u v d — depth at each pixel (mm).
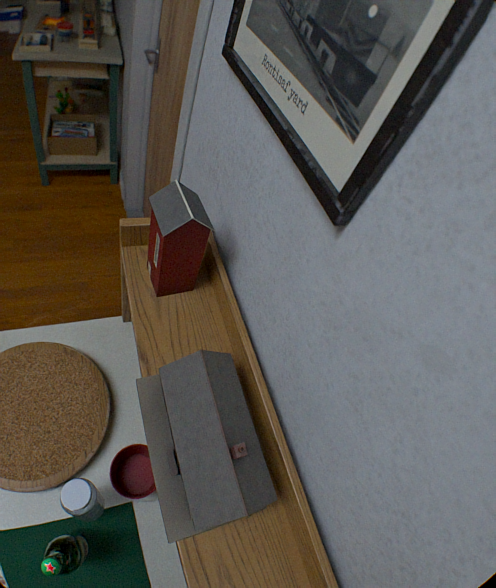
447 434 211
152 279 522
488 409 183
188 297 535
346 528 323
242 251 493
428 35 183
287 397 414
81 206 2047
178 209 405
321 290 327
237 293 529
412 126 207
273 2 331
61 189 2081
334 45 260
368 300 270
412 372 236
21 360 627
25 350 640
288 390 410
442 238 203
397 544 256
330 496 346
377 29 217
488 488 182
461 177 186
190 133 671
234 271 531
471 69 167
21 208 1906
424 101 192
